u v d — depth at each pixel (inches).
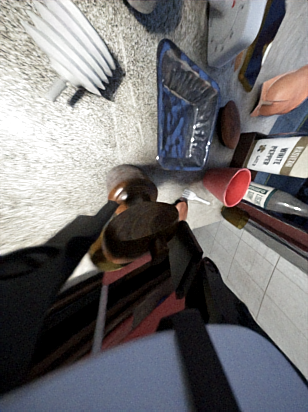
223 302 2.29
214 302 2.18
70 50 4.59
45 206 6.58
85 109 6.04
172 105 8.03
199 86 7.39
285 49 12.73
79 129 6.13
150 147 8.10
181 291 3.08
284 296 22.39
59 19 4.51
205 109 8.75
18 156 5.69
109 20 5.88
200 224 16.21
